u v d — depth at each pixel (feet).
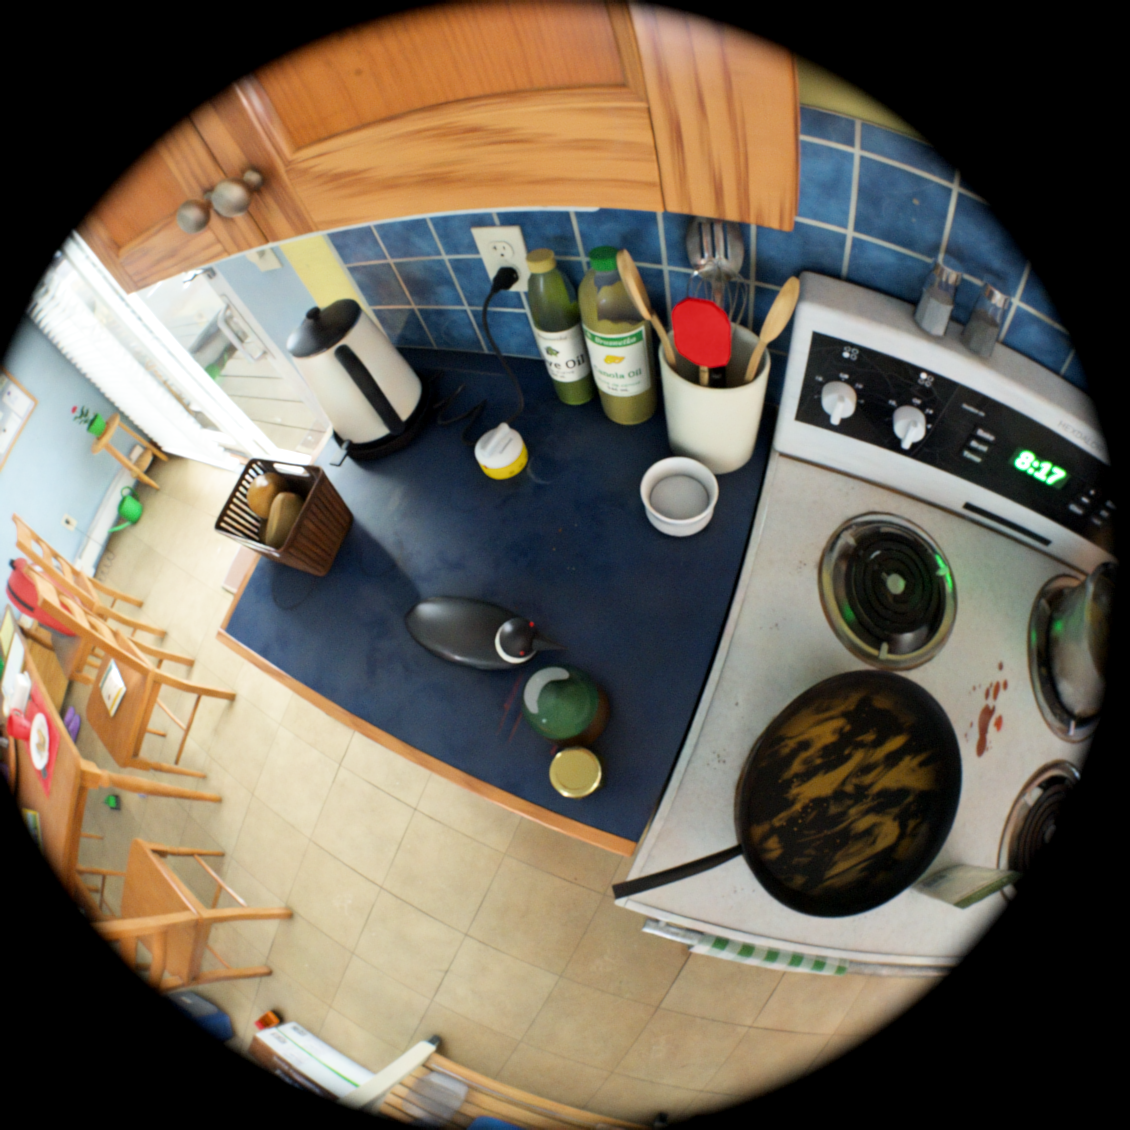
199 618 6.367
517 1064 3.280
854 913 1.136
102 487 7.504
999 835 1.182
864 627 1.684
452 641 1.921
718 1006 3.240
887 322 1.260
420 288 2.368
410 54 0.437
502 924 4.065
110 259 1.060
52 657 6.072
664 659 1.860
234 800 5.123
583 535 2.134
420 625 1.986
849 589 1.746
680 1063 2.985
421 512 2.362
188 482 7.725
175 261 1.037
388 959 4.046
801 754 1.547
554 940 3.908
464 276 2.195
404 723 1.972
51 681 6.055
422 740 1.929
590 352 1.987
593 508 2.174
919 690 1.390
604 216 1.621
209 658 6.041
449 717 1.945
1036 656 1.409
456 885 4.314
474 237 1.916
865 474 1.908
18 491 5.504
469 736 1.898
